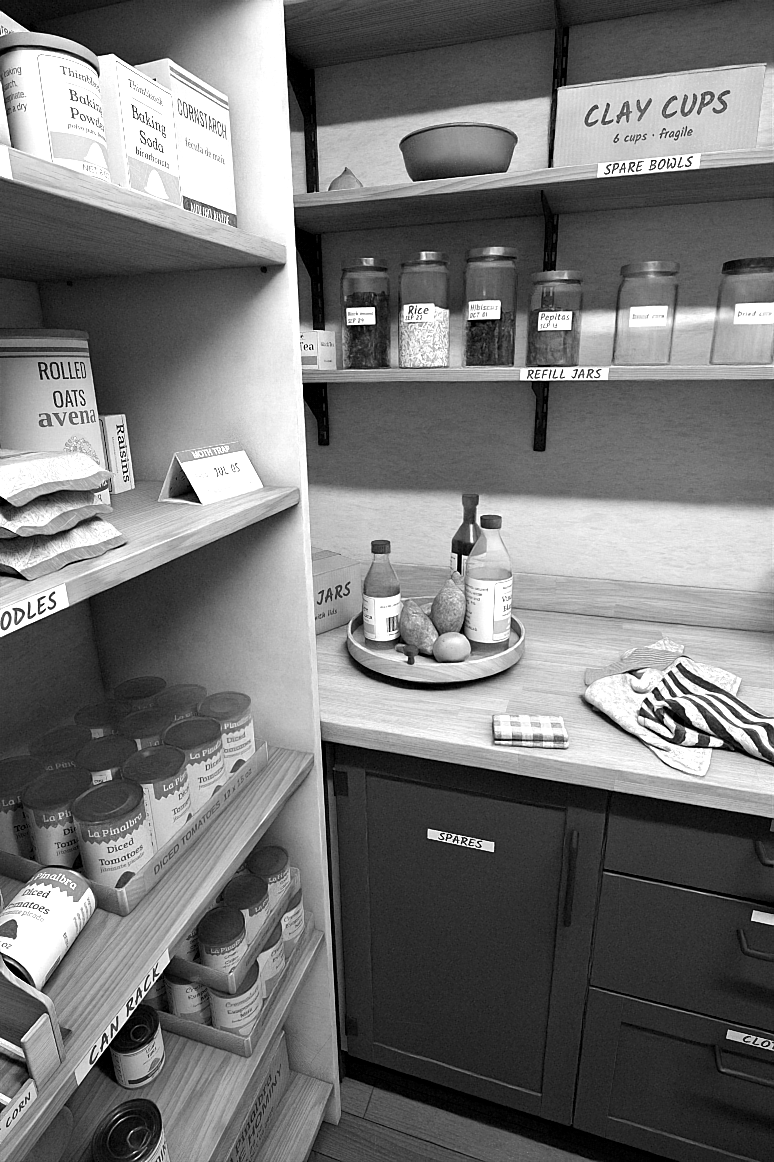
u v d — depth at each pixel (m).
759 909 0.916
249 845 0.831
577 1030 1.084
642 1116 1.102
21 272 0.819
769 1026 0.967
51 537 0.542
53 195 0.464
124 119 0.576
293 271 0.809
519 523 1.443
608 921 1.001
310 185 1.357
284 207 0.779
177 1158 0.798
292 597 0.940
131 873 0.723
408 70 1.248
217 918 0.929
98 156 0.525
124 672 1.089
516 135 1.108
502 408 1.381
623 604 1.405
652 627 1.369
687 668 1.110
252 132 0.764
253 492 0.850
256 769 0.953
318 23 1.113
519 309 1.313
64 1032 0.583
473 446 1.424
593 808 0.951
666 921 0.969
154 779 0.760
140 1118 0.745
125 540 0.604
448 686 1.131
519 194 1.079
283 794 0.917
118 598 1.045
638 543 1.375
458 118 1.246
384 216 1.224
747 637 1.311
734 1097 1.030
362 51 1.216
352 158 1.327
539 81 1.186
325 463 1.547
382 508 1.536
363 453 1.510
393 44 1.191
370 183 1.331
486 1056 1.175
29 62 0.483
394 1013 1.216
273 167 0.769
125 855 0.713
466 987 1.140
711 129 0.948
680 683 1.073
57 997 0.620
